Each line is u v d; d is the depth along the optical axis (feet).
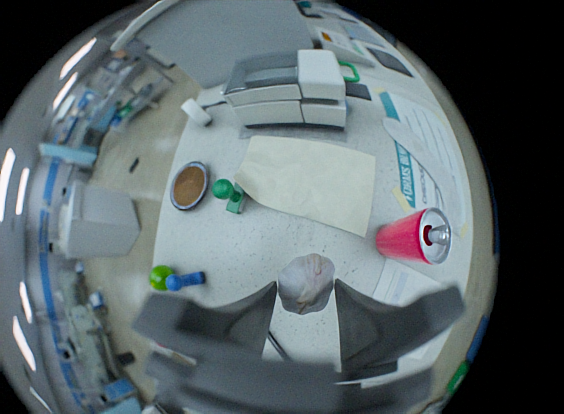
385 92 0.409
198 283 1.050
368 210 0.631
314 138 0.749
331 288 0.392
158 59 5.224
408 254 0.323
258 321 0.316
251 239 0.942
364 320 0.174
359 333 0.185
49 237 9.968
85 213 3.613
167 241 1.289
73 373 6.137
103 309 8.055
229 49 0.597
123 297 6.656
